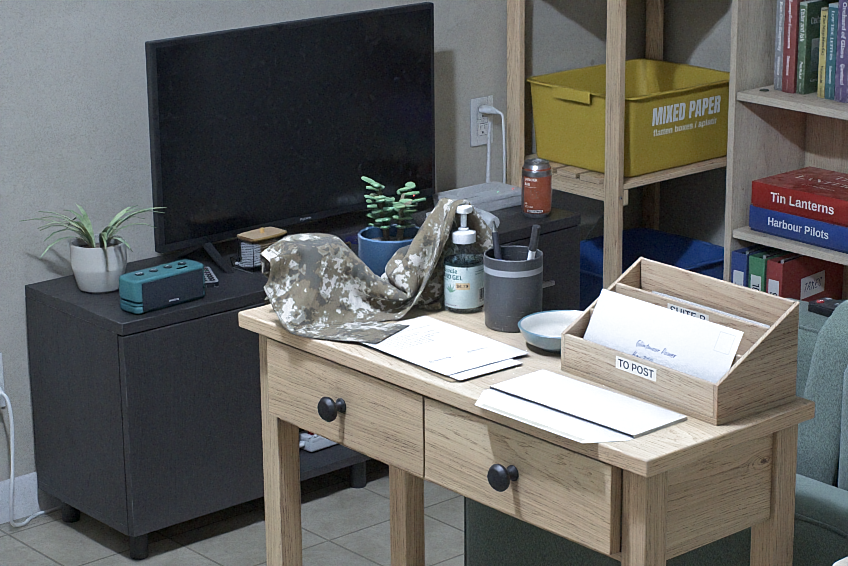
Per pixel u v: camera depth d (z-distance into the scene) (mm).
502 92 4954
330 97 4378
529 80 4924
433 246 2895
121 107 4261
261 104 4263
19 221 4158
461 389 2593
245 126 4248
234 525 4241
